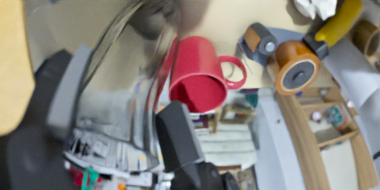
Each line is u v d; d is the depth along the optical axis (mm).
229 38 232
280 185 1038
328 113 1245
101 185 2012
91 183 1269
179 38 227
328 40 178
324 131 1176
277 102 1433
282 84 251
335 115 1101
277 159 1119
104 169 1503
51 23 154
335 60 211
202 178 59
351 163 867
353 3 116
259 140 1647
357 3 110
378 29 124
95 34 198
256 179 1897
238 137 1742
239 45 241
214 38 231
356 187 726
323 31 181
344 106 1087
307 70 224
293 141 1132
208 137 1672
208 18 203
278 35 223
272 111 1394
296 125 1102
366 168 687
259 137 1637
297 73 226
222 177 73
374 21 147
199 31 220
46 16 140
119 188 3154
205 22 208
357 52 165
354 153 898
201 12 195
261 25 195
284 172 996
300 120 1049
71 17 161
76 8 153
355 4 114
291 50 213
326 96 1401
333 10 126
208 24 211
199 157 64
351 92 180
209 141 1656
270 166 1302
